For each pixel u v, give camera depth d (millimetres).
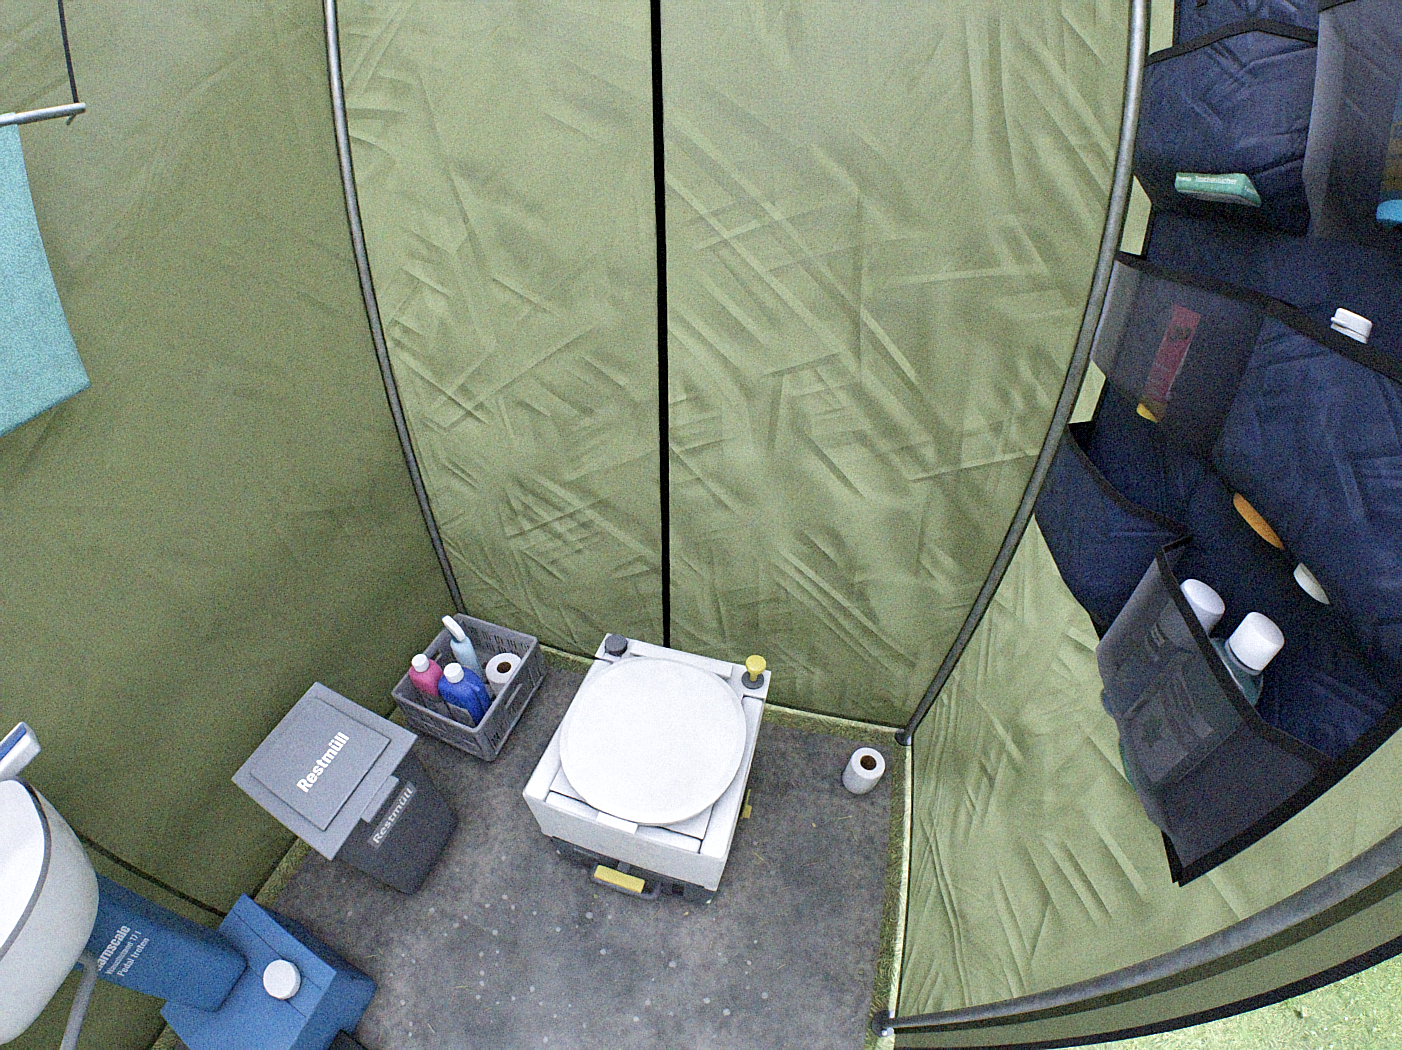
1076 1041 250
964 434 771
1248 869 181
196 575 704
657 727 876
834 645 1140
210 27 445
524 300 893
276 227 736
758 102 592
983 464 786
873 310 713
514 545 1297
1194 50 204
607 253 803
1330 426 151
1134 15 320
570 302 873
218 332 680
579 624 1396
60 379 390
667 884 872
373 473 1139
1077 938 339
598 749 838
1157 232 394
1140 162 337
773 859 991
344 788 732
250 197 662
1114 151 452
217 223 618
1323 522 155
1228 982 142
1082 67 406
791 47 533
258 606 846
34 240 306
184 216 553
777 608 1137
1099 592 450
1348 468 137
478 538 1340
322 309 899
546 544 1256
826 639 1139
